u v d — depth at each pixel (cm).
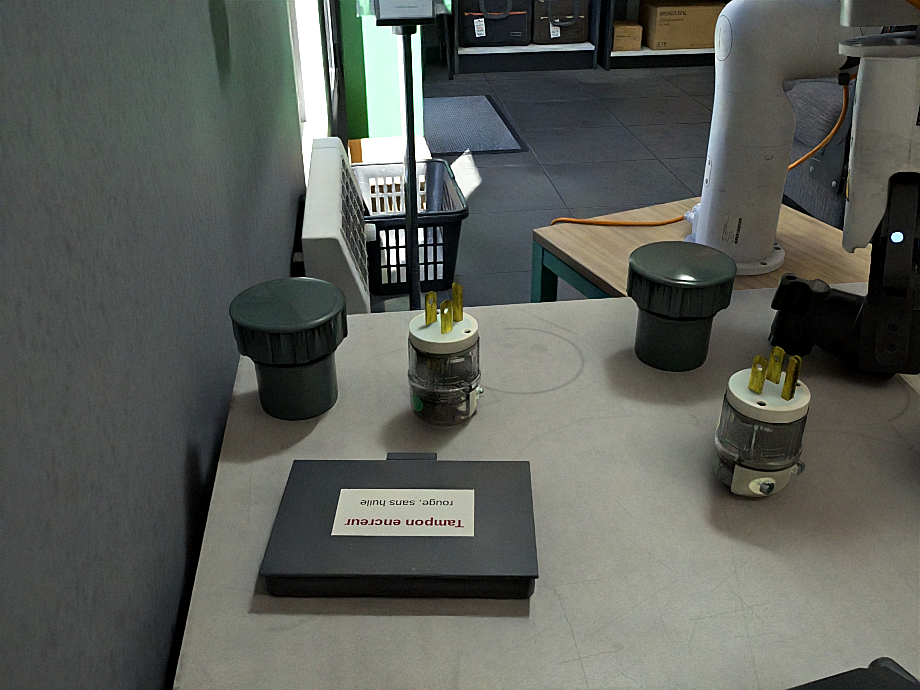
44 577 25.1
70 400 28.3
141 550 35.1
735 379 39.0
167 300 42.5
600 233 114.9
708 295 46.1
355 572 33.9
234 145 68.0
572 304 56.9
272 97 99.9
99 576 29.9
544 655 32.1
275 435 44.4
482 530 36.0
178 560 41.1
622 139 342.1
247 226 72.3
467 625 33.4
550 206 278.5
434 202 250.9
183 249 46.9
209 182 56.1
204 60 57.2
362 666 31.8
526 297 222.1
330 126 276.4
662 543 37.3
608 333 53.5
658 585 35.1
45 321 26.6
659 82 425.1
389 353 51.6
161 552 38.2
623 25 444.9
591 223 117.3
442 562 34.4
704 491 40.3
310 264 104.6
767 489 38.6
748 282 101.6
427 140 340.9
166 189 43.9
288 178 113.7
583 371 49.6
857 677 25.6
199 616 33.9
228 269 61.3
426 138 343.2
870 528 38.0
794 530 37.9
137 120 39.1
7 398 23.5
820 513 38.9
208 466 49.7
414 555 34.7
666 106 385.4
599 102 392.4
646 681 31.1
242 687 31.0
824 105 231.9
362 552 34.9
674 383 48.4
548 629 33.2
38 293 26.2
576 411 46.1
